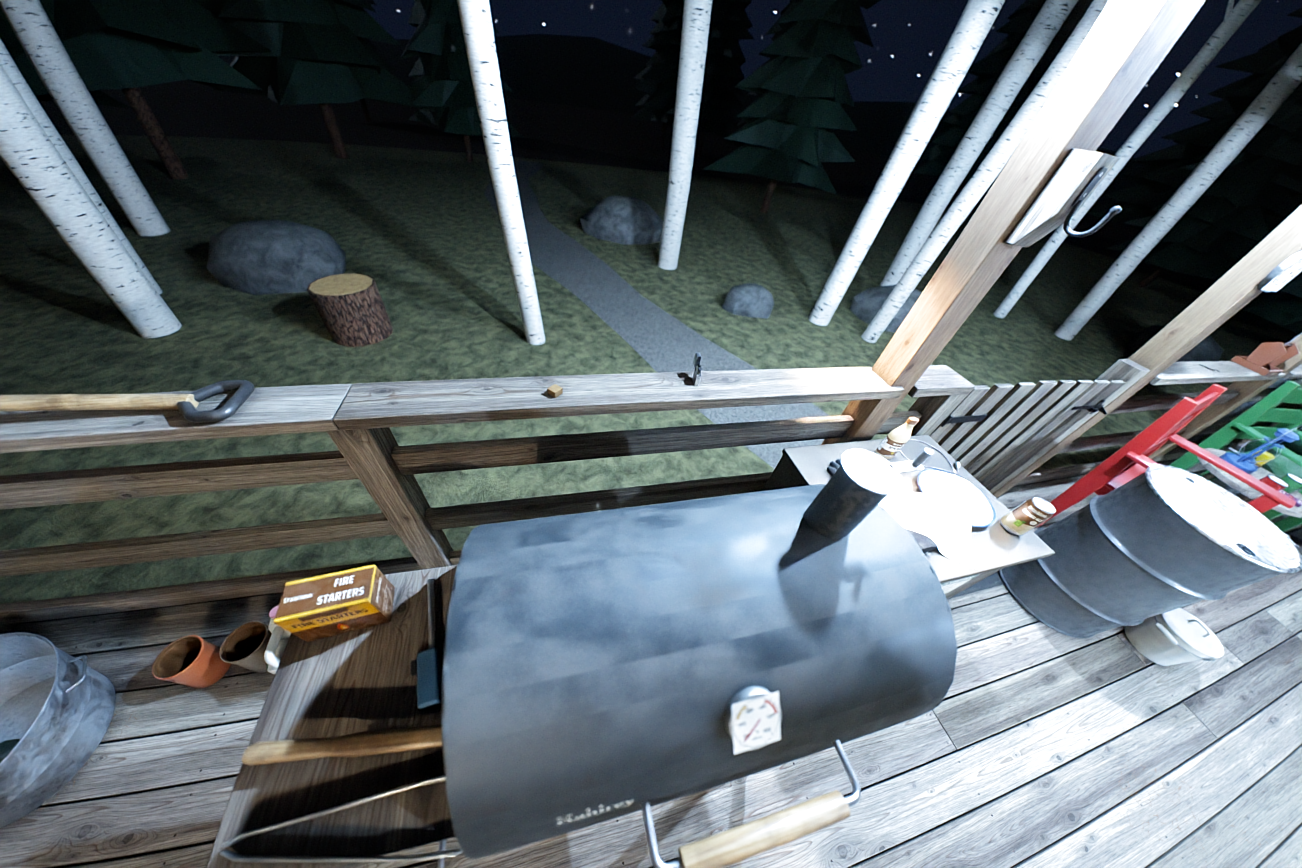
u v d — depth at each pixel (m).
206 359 2.311
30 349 2.185
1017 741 1.275
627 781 0.406
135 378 2.107
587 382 0.963
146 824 0.883
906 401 2.926
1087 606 1.470
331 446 1.914
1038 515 0.969
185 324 2.572
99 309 2.597
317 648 0.581
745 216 7.570
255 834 0.425
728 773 0.457
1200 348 4.130
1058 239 4.146
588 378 0.977
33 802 0.842
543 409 0.874
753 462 2.202
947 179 3.860
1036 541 1.032
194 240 3.708
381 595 0.606
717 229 6.420
